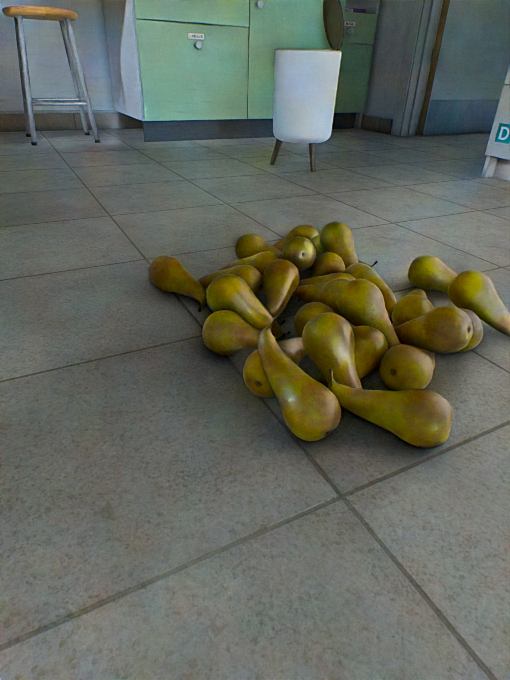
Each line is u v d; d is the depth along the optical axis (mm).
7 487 426
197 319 716
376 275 762
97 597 342
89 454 465
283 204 1324
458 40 2574
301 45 2316
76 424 503
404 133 2753
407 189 1539
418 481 448
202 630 324
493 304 673
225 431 500
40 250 949
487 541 393
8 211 1179
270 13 2177
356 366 559
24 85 2149
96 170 1644
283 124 1680
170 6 1976
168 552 375
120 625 326
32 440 480
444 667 309
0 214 1155
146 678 298
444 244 1063
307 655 313
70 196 1326
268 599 345
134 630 323
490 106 2937
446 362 633
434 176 1743
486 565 374
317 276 766
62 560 366
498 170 1742
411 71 2581
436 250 1026
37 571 358
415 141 2580
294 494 430
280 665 307
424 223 1204
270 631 325
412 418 459
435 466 466
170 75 2103
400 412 467
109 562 366
